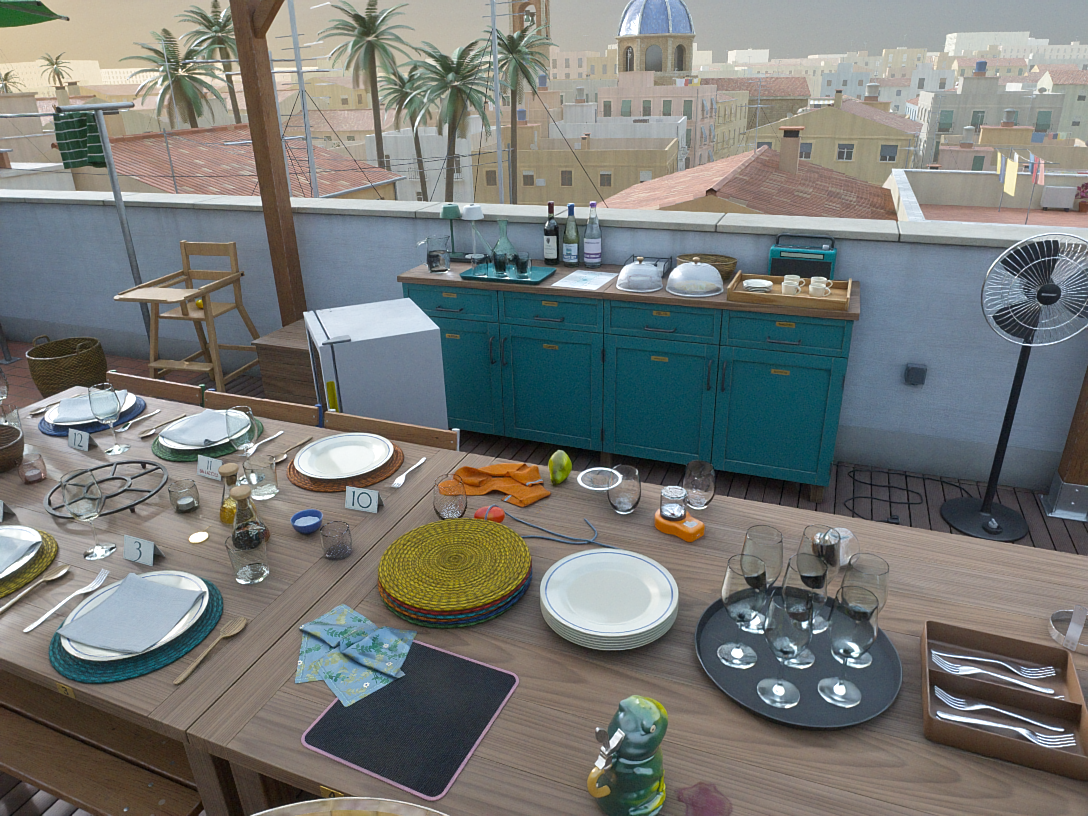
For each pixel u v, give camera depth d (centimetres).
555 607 140.7
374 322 290.5
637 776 101.6
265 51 371.3
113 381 268.5
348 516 181.2
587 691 127.7
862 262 317.1
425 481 196.0
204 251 421.1
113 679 131.4
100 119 400.0
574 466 356.3
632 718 102.6
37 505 189.1
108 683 131.5
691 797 108.0
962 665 129.1
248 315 431.7
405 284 350.3
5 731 158.8
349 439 214.5
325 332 285.6
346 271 419.4
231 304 424.6
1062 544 286.9
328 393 273.2
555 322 328.7
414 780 111.7
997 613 142.4
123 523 180.4
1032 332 268.9
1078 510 302.4
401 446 215.1
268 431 226.6
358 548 168.6
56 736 157.5
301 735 120.2
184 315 406.9
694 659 134.0
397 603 144.8
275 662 135.8
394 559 156.4
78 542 173.1
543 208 381.4
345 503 184.8
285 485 195.9
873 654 133.0
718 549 164.8
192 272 427.2
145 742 155.9
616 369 327.3
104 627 142.4
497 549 158.4
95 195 486.4
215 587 155.2
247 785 129.6
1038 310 265.4
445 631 142.5
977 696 122.6
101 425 232.1
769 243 328.5
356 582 157.2
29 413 242.0
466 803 108.2
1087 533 293.2
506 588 146.7
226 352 478.9
